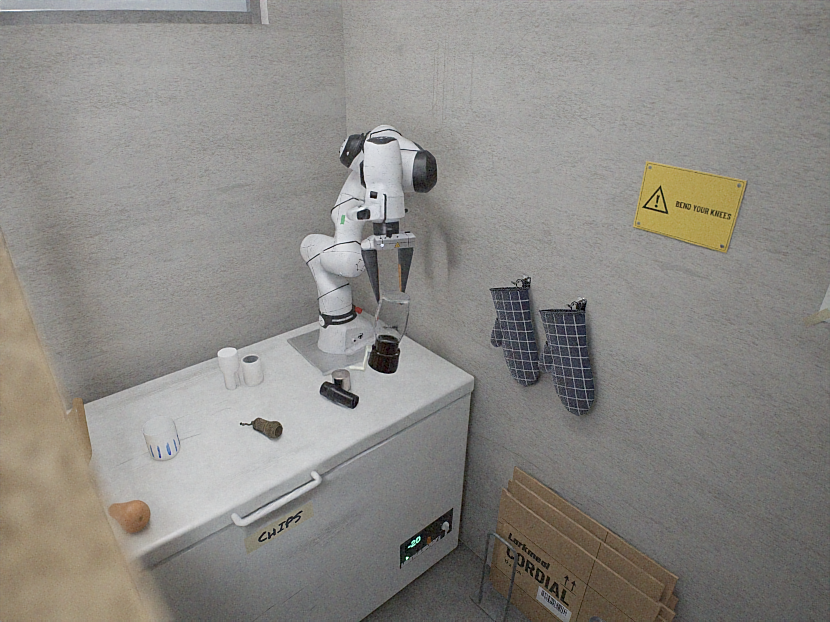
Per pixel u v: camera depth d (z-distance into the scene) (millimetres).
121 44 1338
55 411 119
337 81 1804
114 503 1155
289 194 1843
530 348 1472
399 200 1154
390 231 1127
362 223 1670
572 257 1327
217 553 1230
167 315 1702
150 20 1399
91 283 1508
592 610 1557
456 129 1496
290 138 1767
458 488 1901
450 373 1708
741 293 1037
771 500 1107
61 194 1374
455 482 1869
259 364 1612
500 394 1692
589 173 1220
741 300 1041
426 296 1834
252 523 1272
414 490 1707
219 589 1277
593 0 1084
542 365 1453
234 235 1760
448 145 1539
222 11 1514
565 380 1404
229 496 1227
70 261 1448
